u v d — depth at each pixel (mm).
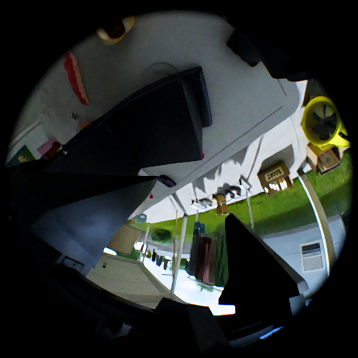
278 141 708
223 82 108
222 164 1160
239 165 1108
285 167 807
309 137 390
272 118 126
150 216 4091
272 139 720
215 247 1183
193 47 71
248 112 136
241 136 180
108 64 88
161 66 101
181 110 73
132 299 1182
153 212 3448
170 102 68
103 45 54
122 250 364
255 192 1471
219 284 805
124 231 395
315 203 554
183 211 2763
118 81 119
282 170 833
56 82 79
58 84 86
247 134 172
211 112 157
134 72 108
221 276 880
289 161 824
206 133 196
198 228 1756
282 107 102
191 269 1217
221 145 211
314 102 228
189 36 57
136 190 52
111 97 146
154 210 3214
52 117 161
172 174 333
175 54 83
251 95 110
